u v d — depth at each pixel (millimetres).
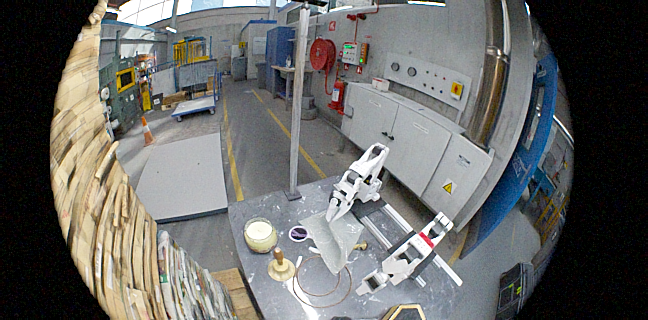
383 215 657
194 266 445
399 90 1747
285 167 2030
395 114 1424
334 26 2400
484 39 641
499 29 348
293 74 3283
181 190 1375
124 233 161
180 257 372
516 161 711
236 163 1993
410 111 1272
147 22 4134
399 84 1723
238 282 777
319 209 671
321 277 432
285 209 654
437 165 1122
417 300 326
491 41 477
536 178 952
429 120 1127
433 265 428
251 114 3333
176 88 3848
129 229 184
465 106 1082
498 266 681
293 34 3714
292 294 375
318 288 399
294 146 584
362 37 1982
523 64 354
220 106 3699
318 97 3376
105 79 1364
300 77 468
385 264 261
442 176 1106
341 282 418
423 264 423
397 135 1453
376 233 559
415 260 226
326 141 2641
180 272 322
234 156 2107
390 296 360
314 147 2464
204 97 3673
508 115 676
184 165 1691
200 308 294
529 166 438
